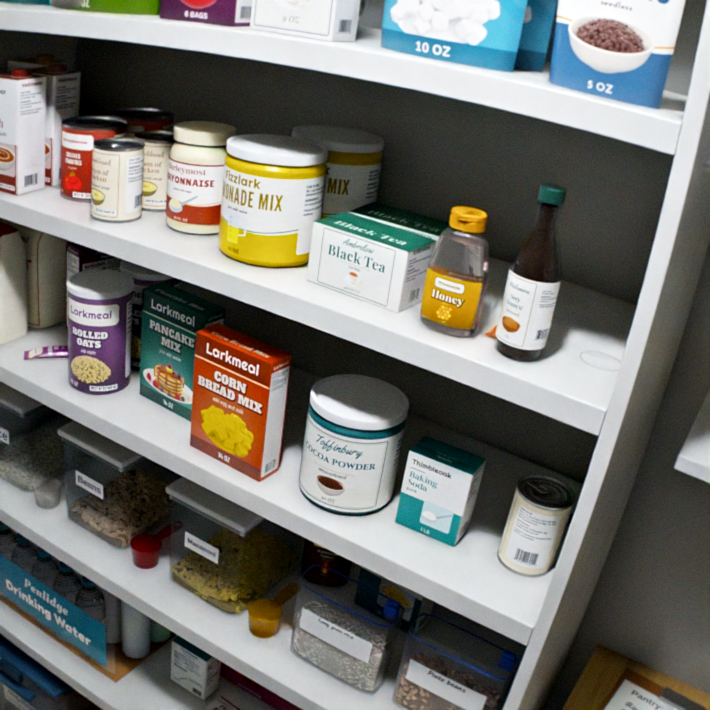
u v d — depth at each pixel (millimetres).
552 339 1000
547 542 1057
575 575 999
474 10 822
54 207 1271
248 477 1229
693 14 962
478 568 1094
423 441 1132
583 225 1165
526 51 901
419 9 852
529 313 900
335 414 1102
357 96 1296
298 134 1164
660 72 747
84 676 1717
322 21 914
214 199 1175
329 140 1150
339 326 1012
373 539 1129
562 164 1150
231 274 1080
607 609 1360
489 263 1224
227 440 1232
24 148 1288
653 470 1231
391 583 1421
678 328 1040
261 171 1044
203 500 1381
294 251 1102
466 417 1395
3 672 1905
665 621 1302
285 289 1050
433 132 1246
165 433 1311
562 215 1178
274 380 1150
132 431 1307
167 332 1313
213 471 1234
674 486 1219
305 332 1525
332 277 1058
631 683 1307
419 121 1253
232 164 1066
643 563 1293
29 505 1645
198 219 1184
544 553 1066
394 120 1276
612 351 990
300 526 1167
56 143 1339
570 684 1456
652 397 1034
